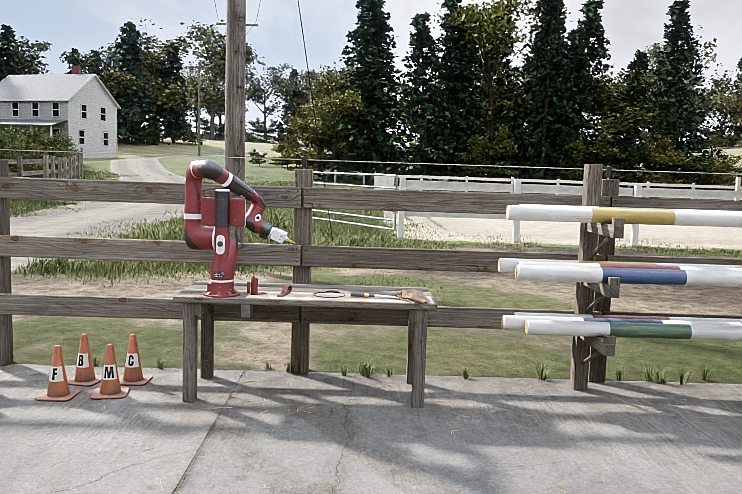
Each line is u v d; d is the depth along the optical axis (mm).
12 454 3194
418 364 3977
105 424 3597
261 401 4029
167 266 8408
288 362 4642
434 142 44732
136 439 3415
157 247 4456
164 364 4623
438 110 41774
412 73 42433
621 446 3530
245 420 3719
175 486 2930
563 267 3967
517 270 3960
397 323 4535
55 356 3957
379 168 44778
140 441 3392
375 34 44126
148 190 4414
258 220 4117
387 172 45989
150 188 4413
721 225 4043
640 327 4087
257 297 3937
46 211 16855
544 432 3688
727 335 4092
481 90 47433
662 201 4468
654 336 4095
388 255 4483
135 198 4419
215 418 3734
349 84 43480
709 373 4719
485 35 43859
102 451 3260
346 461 3239
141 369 4326
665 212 4027
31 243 4442
